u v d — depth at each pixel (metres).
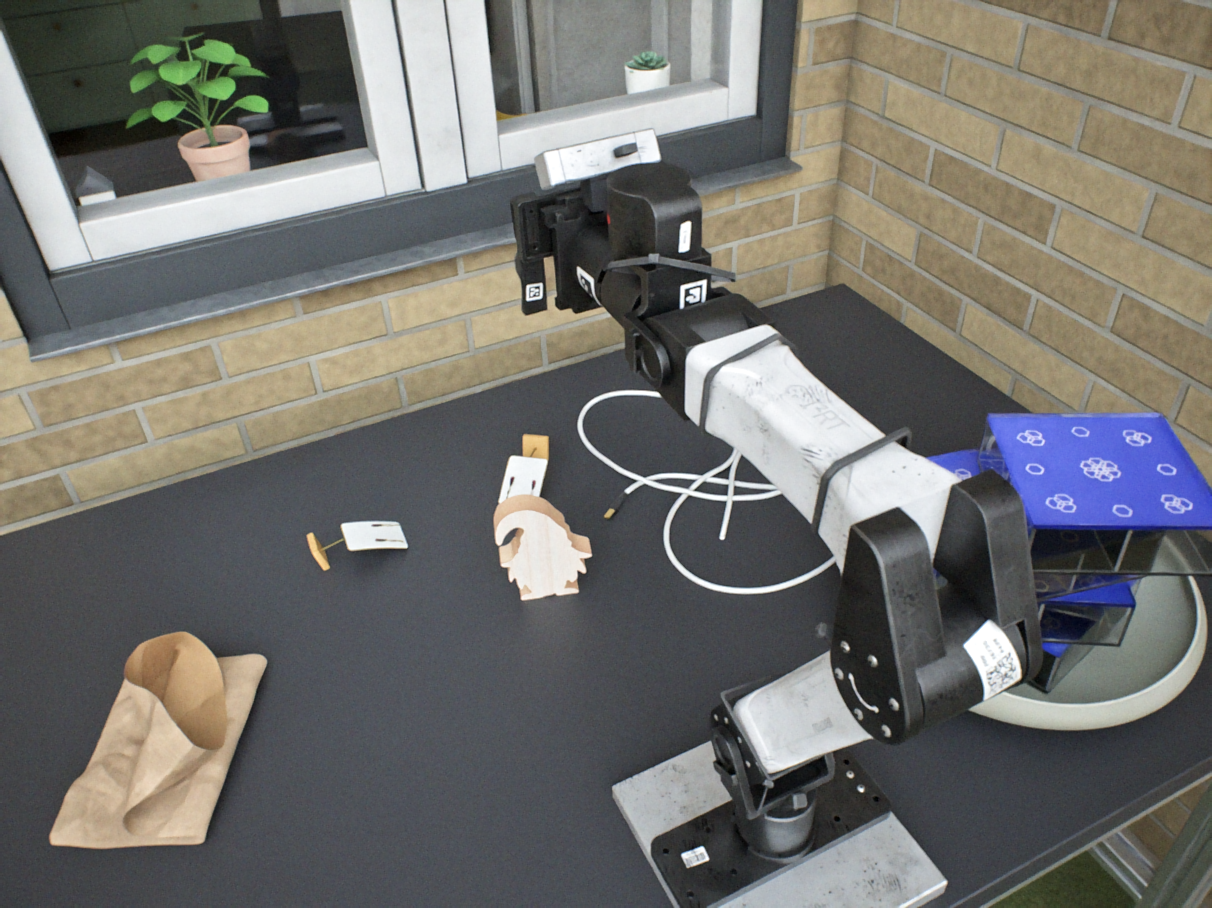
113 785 0.882
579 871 0.810
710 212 1.588
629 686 0.957
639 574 1.076
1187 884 1.208
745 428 0.586
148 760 0.854
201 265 1.286
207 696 0.949
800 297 1.538
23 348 1.229
